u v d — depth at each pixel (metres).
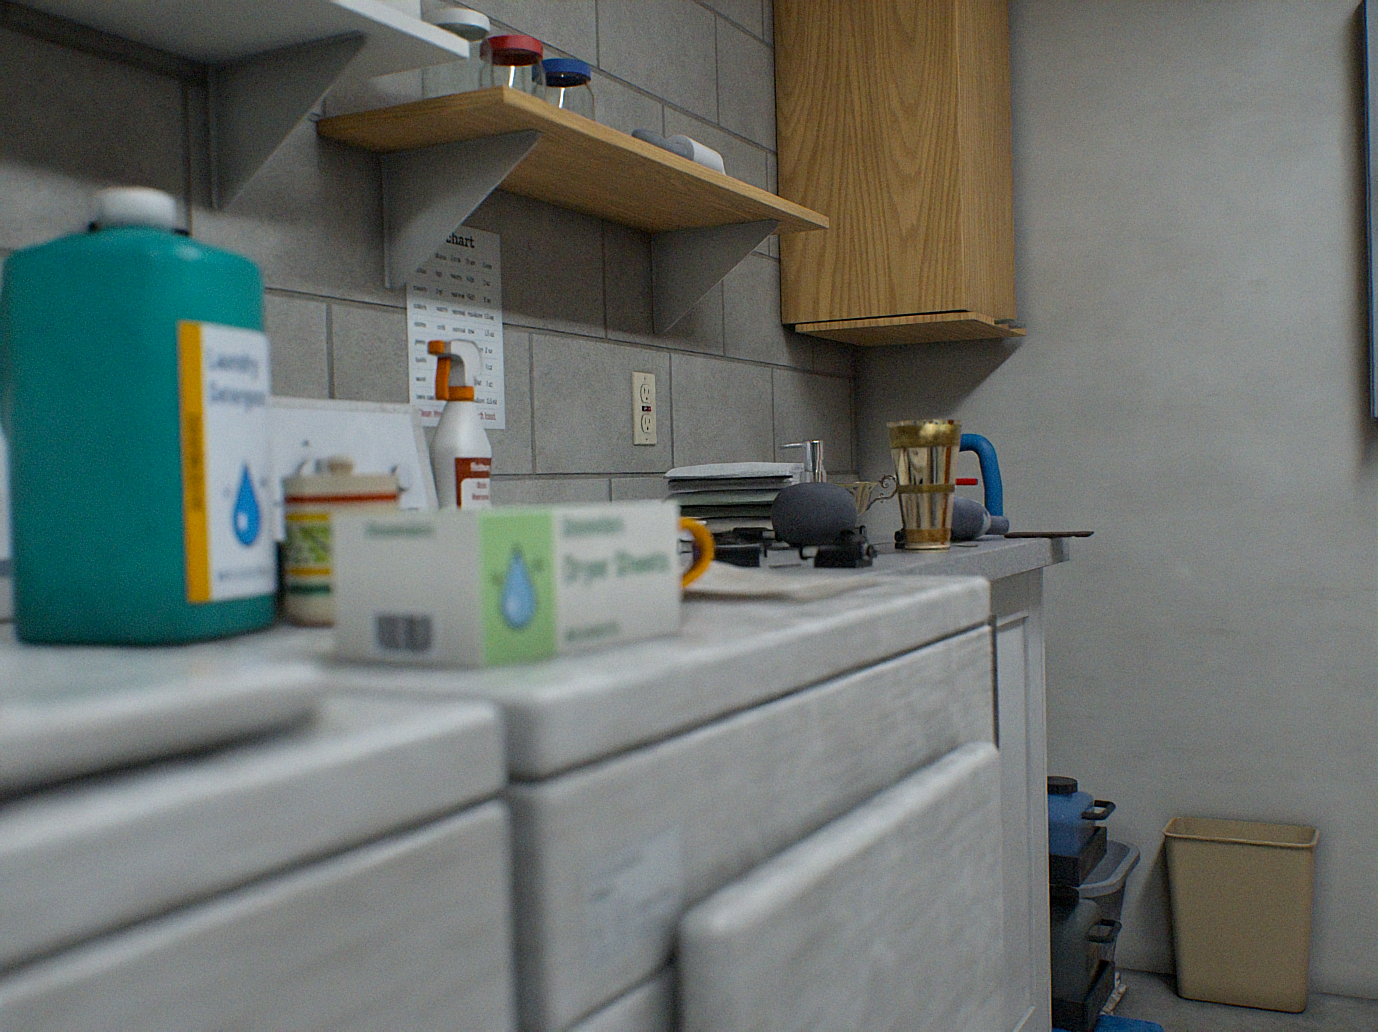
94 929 0.393
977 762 1.045
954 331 2.752
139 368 0.801
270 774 0.455
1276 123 2.672
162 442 0.804
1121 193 2.807
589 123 1.619
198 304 0.820
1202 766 2.772
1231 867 2.609
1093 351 2.843
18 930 0.371
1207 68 2.725
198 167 1.432
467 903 0.545
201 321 0.822
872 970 0.839
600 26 2.139
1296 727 2.691
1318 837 2.679
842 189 2.653
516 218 1.935
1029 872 2.070
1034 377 2.899
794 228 2.255
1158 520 2.796
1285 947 2.577
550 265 2.009
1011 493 2.929
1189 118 2.744
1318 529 2.662
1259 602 2.714
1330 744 2.664
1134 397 2.809
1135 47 2.785
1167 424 2.782
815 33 2.667
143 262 0.800
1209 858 2.625
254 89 1.425
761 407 2.638
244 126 1.433
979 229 2.654
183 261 0.811
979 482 2.959
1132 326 2.806
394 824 0.508
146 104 1.374
